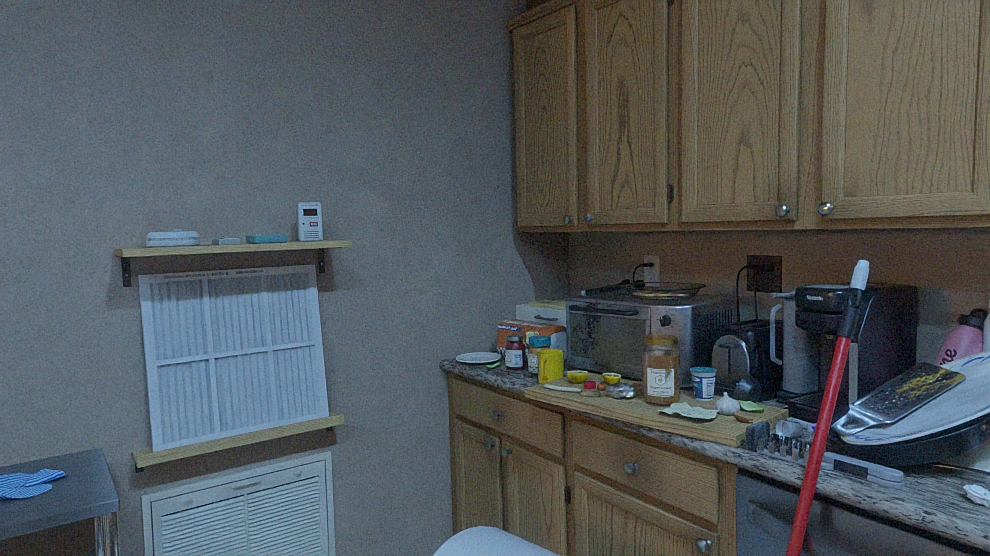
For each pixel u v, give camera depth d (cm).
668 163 191.3
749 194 169.3
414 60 230.3
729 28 171.1
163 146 187.3
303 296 209.2
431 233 237.5
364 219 222.5
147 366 183.2
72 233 176.3
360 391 224.8
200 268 194.2
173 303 188.8
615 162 206.8
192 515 196.0
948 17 132.0
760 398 175.7
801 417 159.7
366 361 225.5
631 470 163.1
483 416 221.8
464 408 231.6
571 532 191.4
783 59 158.7
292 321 206.8
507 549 155.2
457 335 245.9
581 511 183.8
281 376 204.4
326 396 210.6
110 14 178.9
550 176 233.0
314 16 209.7
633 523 169.0
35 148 171.1
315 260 213.6
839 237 183.3
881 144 143.1
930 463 127.1
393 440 233.0
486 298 252.6
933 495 117.2
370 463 228.4
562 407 185.6
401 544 236.9
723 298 198.5
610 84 206.4
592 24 209.8
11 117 168.2
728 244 212.0
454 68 239.5
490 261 252.8
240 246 181.0
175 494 192.5
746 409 158.0
